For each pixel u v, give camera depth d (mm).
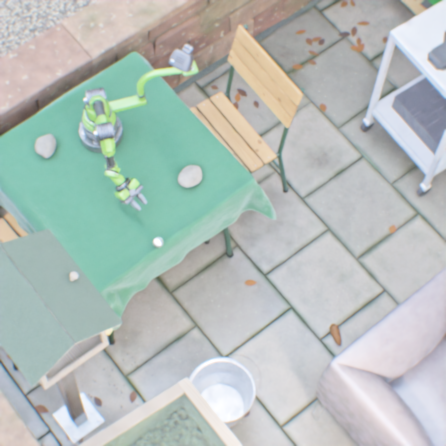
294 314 4874
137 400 4676
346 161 5234
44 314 3308
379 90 4981
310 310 4885
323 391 4255
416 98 5027
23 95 4502
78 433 4598
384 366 4101
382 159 5246
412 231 5076
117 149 4376
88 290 3433
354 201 5139
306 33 5565
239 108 5351
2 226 4529
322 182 5179
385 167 5226
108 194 4284
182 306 4878
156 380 4718
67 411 4537
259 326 4844
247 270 4964
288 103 4452
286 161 5225
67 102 4460
